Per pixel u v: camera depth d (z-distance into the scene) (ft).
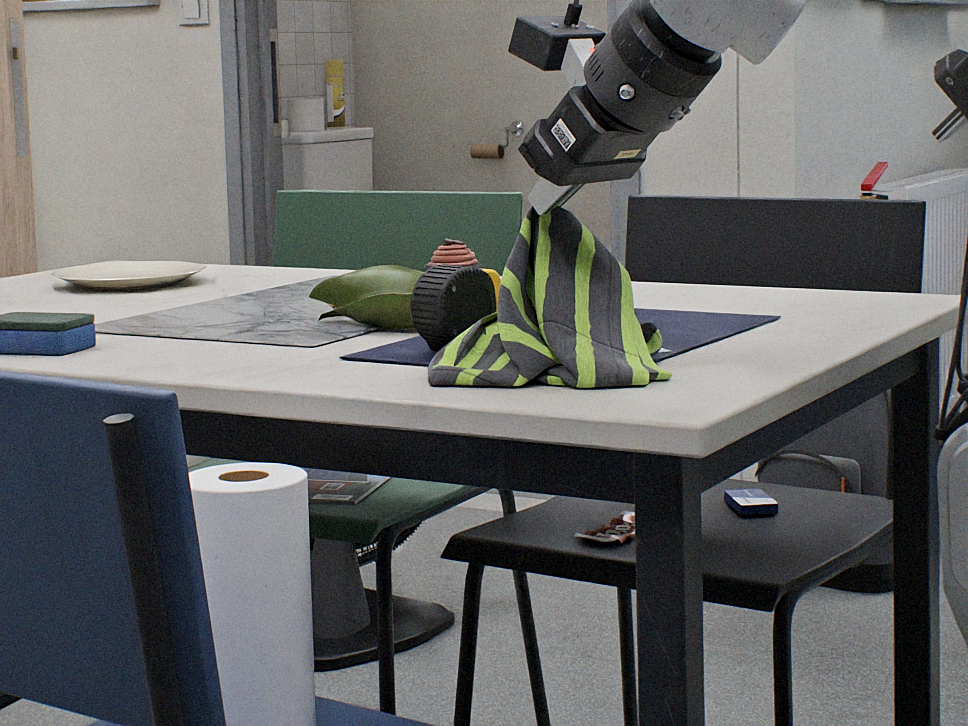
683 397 4.603
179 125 14.219
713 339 5.459
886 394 10.921
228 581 4.556
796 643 10.014
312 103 17.954
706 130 11.965
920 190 12.985
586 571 6.462
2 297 7.065
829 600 10.778
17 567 3.751
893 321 5.790
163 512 3.436
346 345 5.609
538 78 18.325
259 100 13.956
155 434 3.394
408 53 19.076
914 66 13.876
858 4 12.670
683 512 4.418
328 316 6.048
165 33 14.184
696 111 11.986
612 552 6.547
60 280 7.585
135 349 5.652
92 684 3.699
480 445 4.718
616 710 9.061
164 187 14.369
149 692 3.495
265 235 14.084
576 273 5.037
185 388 5.035
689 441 4.268
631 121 4.668
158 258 14.484
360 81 19.424
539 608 10.761
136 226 14.563
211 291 7.065
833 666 9.630
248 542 4.543
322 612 10.014
